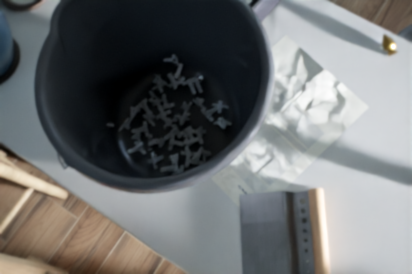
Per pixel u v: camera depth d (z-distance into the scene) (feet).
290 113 3.175
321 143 3.100
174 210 3.047
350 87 3.197
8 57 3.266
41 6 3.573
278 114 3.180
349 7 6.105
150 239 3.006
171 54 3.193
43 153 3.230
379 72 3.212
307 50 3.300
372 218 2.938
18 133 3.287
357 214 2.952
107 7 2.741
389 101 3.148
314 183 3.028
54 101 2.548
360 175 3.021
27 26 3.532
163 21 2.930
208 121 3.186
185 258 2.955
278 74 3.264
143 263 5.370
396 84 3.178
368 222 2.933
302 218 2.950
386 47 3.192
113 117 3.208
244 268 2.904
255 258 2.902
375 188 2.990
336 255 2.891
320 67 3.255
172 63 3.271
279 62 3.289
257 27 2.477
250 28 2.512
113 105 3.203
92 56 2.863
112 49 2.960
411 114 3.110
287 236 2.887
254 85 2.624
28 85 3.389
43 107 2.443
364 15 6.055
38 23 3.532
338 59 3.263
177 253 2.968
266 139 3.136
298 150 3.098
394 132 3.084
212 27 2.847
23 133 3.284
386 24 5.995
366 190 2.990
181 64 3.252
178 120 3.153
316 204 2.910
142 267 5.358
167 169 3.043
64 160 2.361
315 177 3.039
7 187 5.756
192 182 2.286
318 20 3.361
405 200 2.954
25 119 3.313
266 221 2.945
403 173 3.003
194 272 2.926
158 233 3.013
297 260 2.878
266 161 3.093
